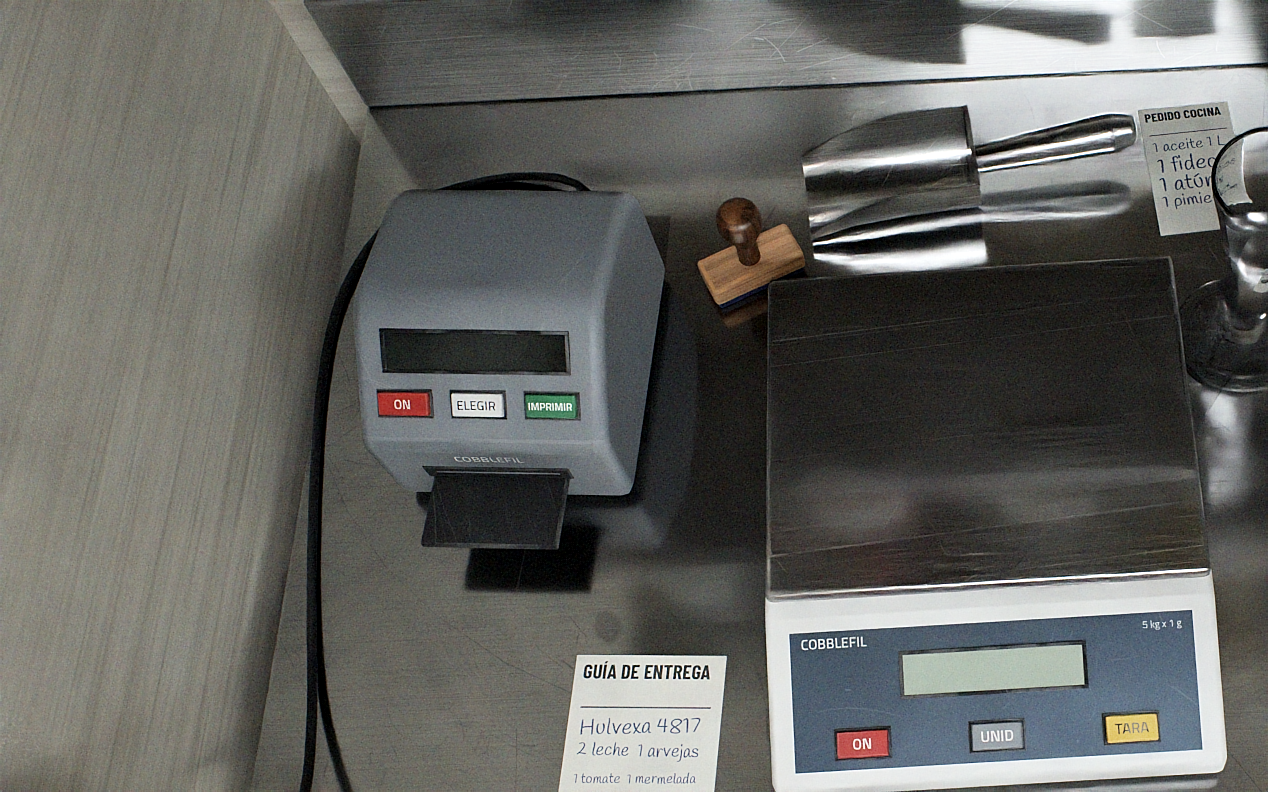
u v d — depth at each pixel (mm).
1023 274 866
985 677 798
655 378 932
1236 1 964
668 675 849
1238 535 875
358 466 913
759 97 1021
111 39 784
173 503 823
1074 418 826
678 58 994
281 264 960
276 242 955
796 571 793
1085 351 844
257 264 929
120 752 764
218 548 868
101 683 750
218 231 884
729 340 942
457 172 1003
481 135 1015
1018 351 845
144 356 801
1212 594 803
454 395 826
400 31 962
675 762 827
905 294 863
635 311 884
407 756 835
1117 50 1001
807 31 975
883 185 984
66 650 724
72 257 742
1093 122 947
